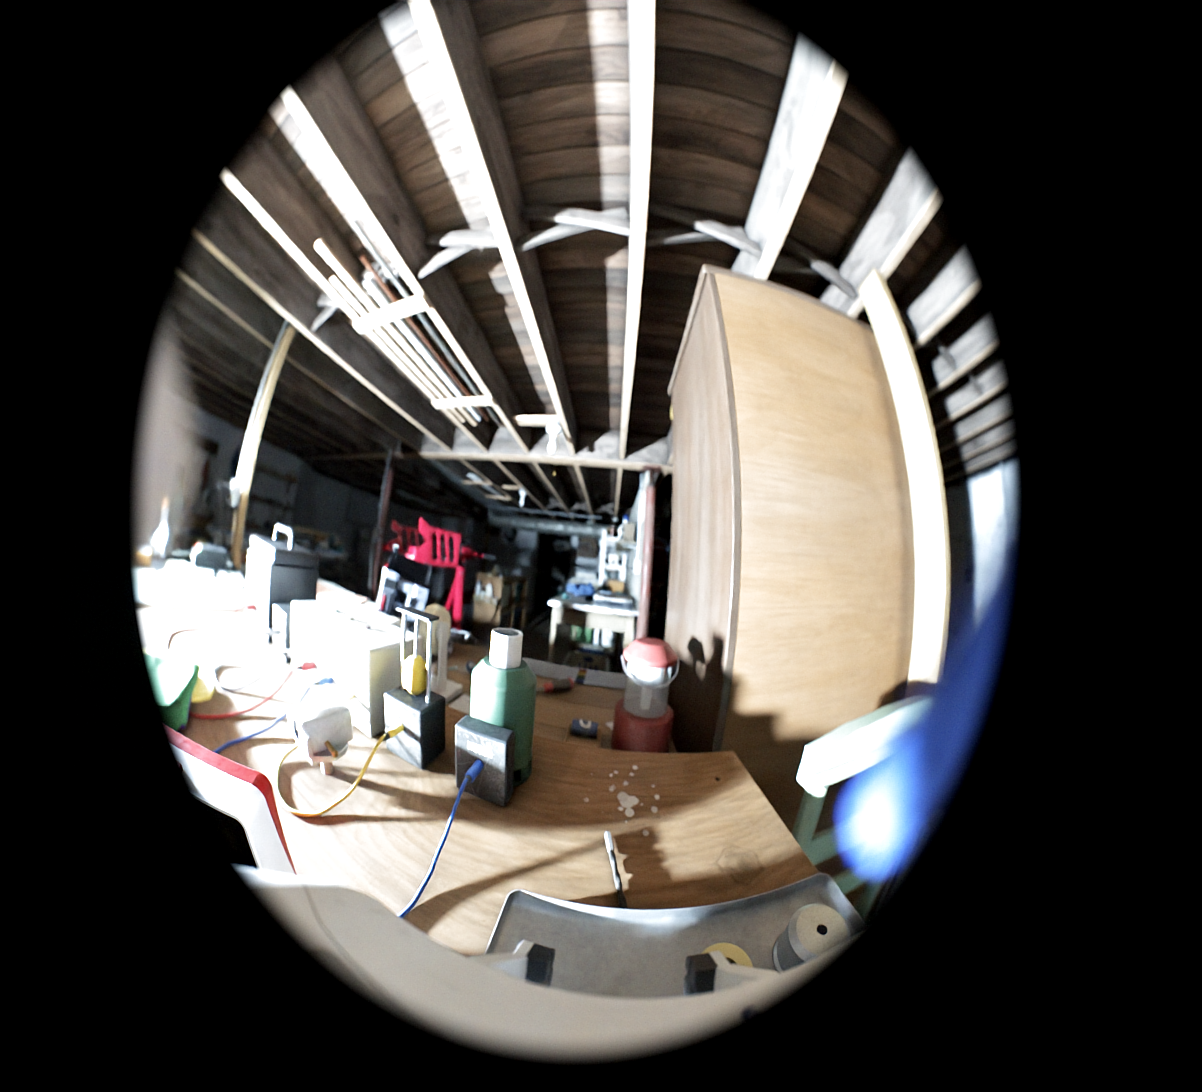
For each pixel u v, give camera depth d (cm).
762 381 48.5
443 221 69.7
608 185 59.6
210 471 139.7
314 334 87.2
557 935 10.1
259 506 220.2
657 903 12.8
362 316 85.7
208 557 40.3
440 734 29.7
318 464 345.9
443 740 30.2
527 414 208.5
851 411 44.2
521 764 28.3
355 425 191.8
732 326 51.4
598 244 80.0
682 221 58.5
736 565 44.1
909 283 38.4
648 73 22.6
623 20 17.9
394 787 20.6
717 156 43.3
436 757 28.4
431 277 80.7
